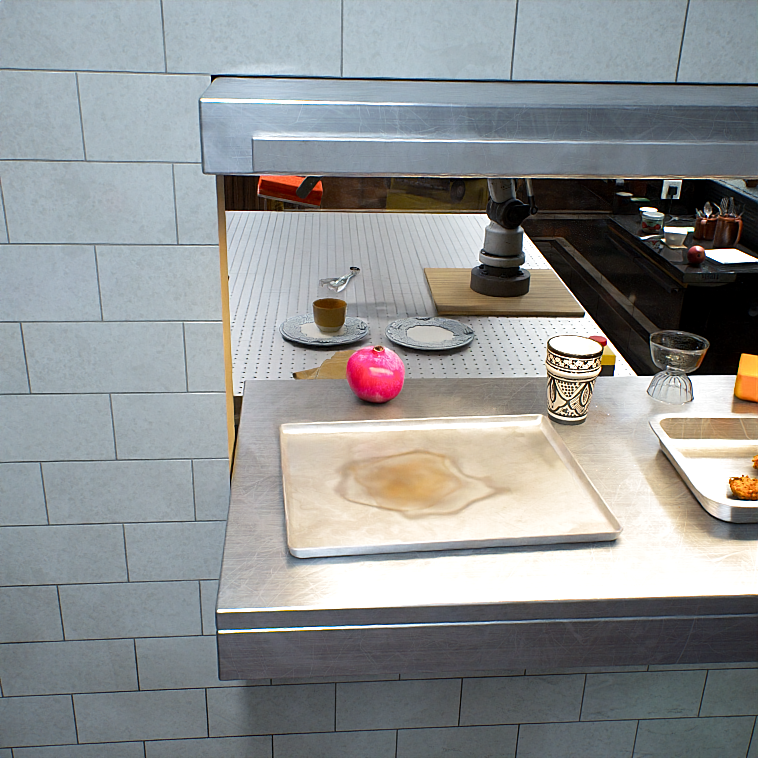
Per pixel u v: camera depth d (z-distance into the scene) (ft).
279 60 3.408
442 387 5.021
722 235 11.831
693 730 4.972
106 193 3.552
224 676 3.318
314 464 4.156
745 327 11.273
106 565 4.238
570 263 15.590
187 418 3.969
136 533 4.182
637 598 3.336
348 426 4.473
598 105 2.929
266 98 2.848
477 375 6.293
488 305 7.557
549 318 7.417
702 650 3.457
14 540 4.142
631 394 5.001
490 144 2.907
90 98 3.407
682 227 12.899
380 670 3.368
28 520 4.107
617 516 3.841
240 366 6.330
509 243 7.667
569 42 3.469
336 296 7.796
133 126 3.459
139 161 3.513
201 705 4.620
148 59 3.369
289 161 2.876
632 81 3.547
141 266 3.680
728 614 3.407
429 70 3.467
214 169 2.905
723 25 3.493
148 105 3.434
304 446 4.314
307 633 3.272
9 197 3.528
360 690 4.668
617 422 4.673
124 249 3.646
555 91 3.255
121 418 3.943
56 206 3.556
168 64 3.381
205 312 3.781
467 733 4.847
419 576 3.414
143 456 4.026
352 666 3.349
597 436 4.521
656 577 3.451
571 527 3.729
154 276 3.701
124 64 3.369
